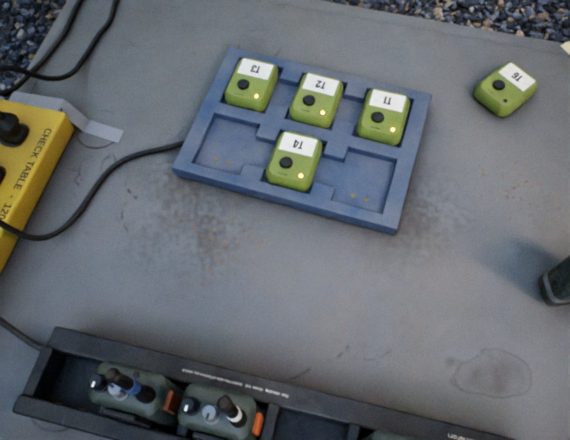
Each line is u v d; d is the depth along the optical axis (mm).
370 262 620
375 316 593
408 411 551
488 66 737
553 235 630
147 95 726
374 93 680
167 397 451
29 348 584
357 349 578
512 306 595
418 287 606
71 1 802
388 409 505
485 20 1756
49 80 688
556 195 652
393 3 1802
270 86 692
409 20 775
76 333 540
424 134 692
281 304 600
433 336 583
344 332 586
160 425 528
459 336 582
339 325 589
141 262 624
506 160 674
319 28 771
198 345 583
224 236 636
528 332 583
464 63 740
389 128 658
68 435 546
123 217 649
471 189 658
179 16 786
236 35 768
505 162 673
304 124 675
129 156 678
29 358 580
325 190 636
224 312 598
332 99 677
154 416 440
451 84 726
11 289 613
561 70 733
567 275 537
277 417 500
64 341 536
